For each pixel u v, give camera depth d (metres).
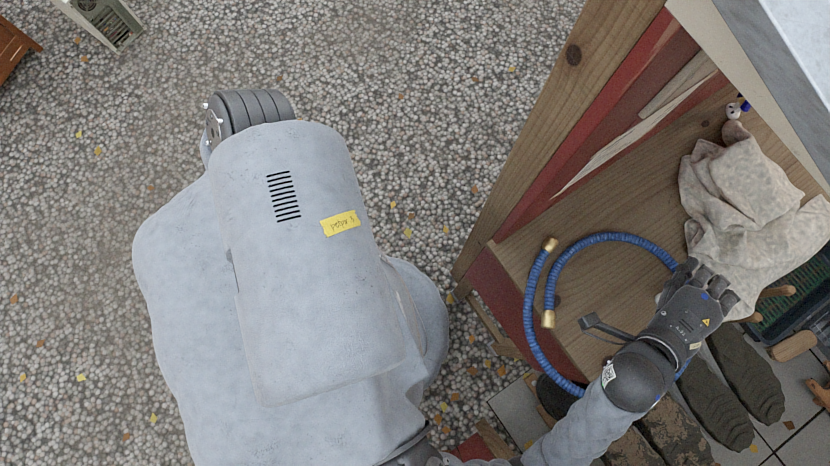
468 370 1.680
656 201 0.819
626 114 0.392
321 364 0.280
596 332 0.762
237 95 0.553
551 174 0.465
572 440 0.617
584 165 0.545
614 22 0.276
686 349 0.588
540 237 0.803
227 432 0.429
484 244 0.867
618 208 0.816
